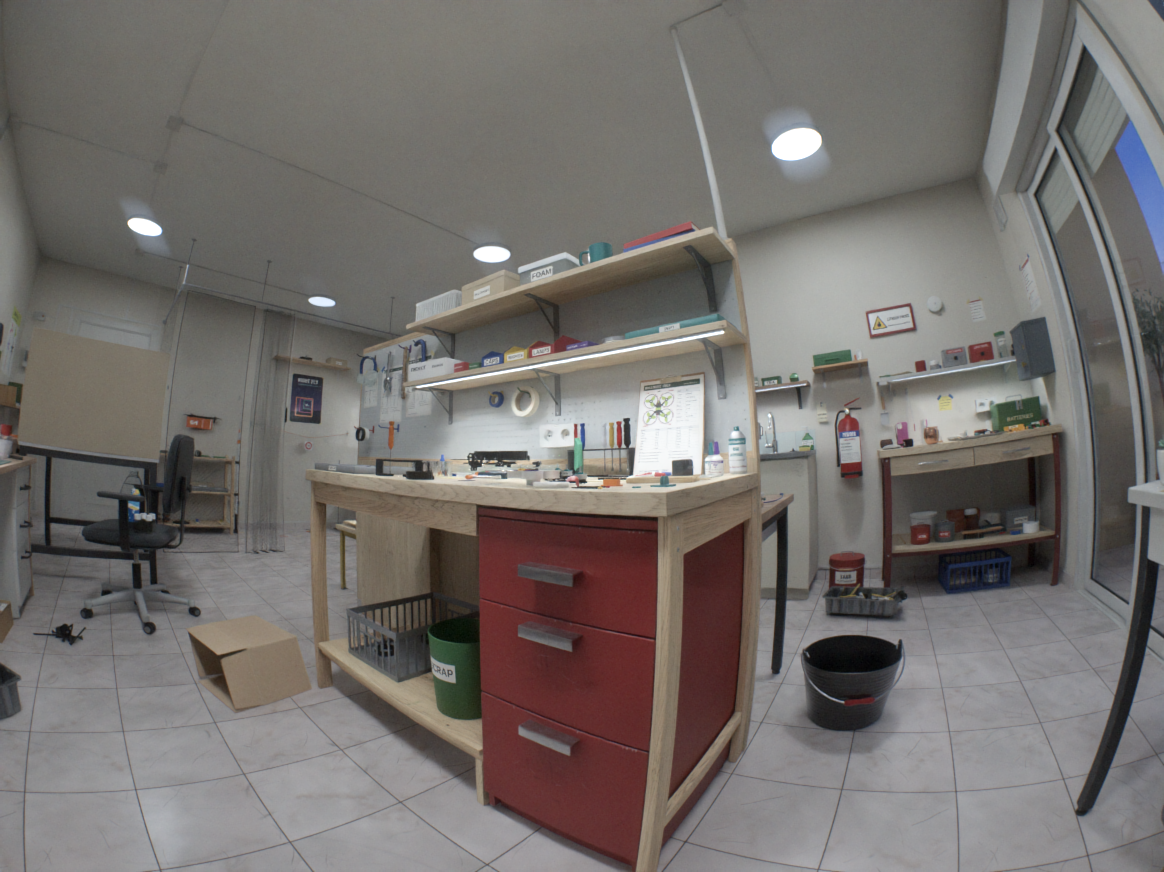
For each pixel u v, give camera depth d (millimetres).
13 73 1128
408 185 2751
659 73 1830
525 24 1591
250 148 2219
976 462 1646
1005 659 854
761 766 834
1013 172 1415
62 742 535
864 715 862
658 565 668
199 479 4102
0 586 981
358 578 2294
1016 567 1586
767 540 2357
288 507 4833
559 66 1824
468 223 3257
